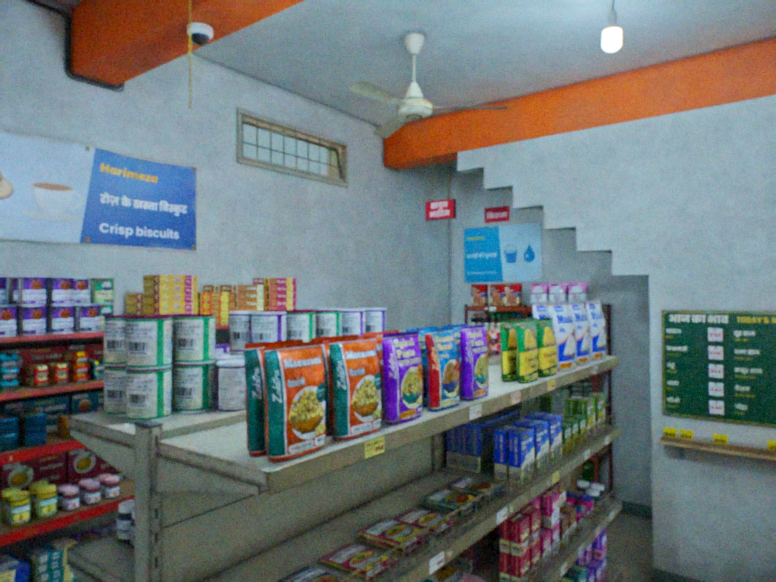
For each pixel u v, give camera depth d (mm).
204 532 1265
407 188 5227
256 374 1050
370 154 4795
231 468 1017
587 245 3860
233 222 3648
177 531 1212
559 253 5118
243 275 3705
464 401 1577
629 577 3667
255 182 3797
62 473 2677
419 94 3151
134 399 1343
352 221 4594
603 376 4872
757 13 2958
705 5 2873
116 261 3030
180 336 1448
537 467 1919
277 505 1438
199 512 1256
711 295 3408
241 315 1712
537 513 1971
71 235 2844
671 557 3525
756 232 3274
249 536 1365
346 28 3100
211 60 3511
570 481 4295
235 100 3675
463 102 4303
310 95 4135
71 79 2859
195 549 1246
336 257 4433
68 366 2567
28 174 2688
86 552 1384
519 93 4117
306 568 1287
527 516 1913
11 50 2646
